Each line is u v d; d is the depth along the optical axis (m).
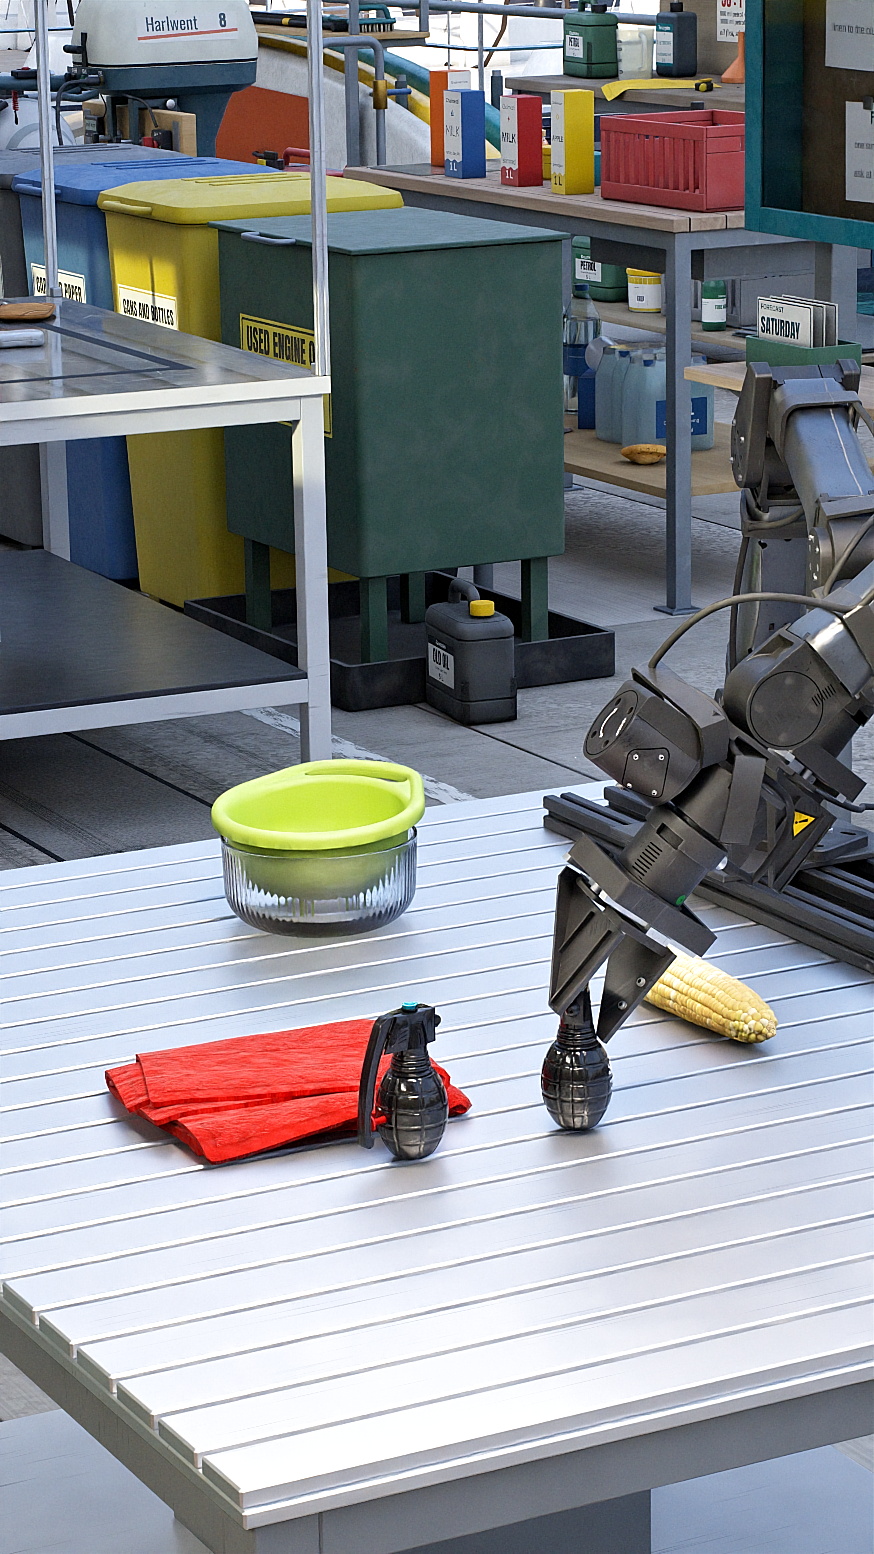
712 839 2.648
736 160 8.000
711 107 10.984
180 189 7.881
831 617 2.630
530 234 7.316
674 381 7.989
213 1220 2.512
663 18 11.870
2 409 6.169
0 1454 3.403
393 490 7.273
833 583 2.824
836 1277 2.396
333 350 7.258
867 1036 2.867
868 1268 2.410
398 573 7.317
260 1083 2.687
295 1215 2.518
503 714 7.140
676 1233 2.475
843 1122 2.679
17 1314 2.394
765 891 3.148
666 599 8.134
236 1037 2.792
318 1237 2.478
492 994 2.989
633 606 8.185
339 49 14.037
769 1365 2.262
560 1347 2.293
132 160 8.486
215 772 6.811
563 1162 2.609
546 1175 2.585
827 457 2.933
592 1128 2.687
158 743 7.034
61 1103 2.747
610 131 8.251
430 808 3.552
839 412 2.986
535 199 8.385
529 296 7.327
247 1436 2.174
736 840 2.638
